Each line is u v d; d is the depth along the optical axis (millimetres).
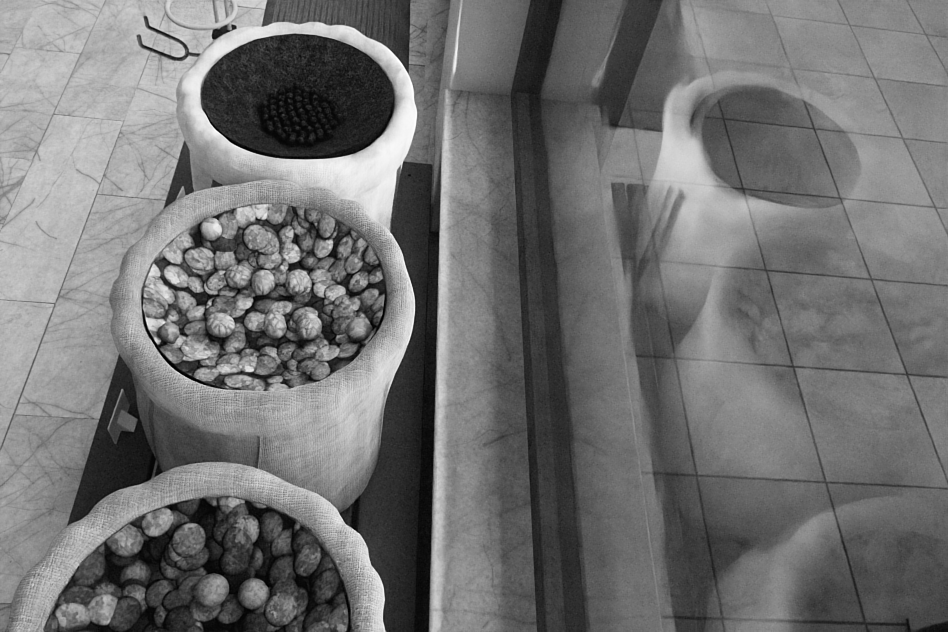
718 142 2421
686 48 2687
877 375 1979
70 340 1726
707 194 2279
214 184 1331
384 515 1316
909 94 2711
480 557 1103
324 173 1254
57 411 1627
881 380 1971
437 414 1226
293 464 1093
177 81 2247
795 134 2496
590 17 1549
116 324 1005
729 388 1893
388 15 2549
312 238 1178
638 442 1773
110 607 891
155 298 1058
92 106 2144
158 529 931
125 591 906
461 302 1356
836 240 2242
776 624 1576
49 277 1811
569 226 1495
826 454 1823
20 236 1866
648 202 2226
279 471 1097
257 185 1168
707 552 1644
